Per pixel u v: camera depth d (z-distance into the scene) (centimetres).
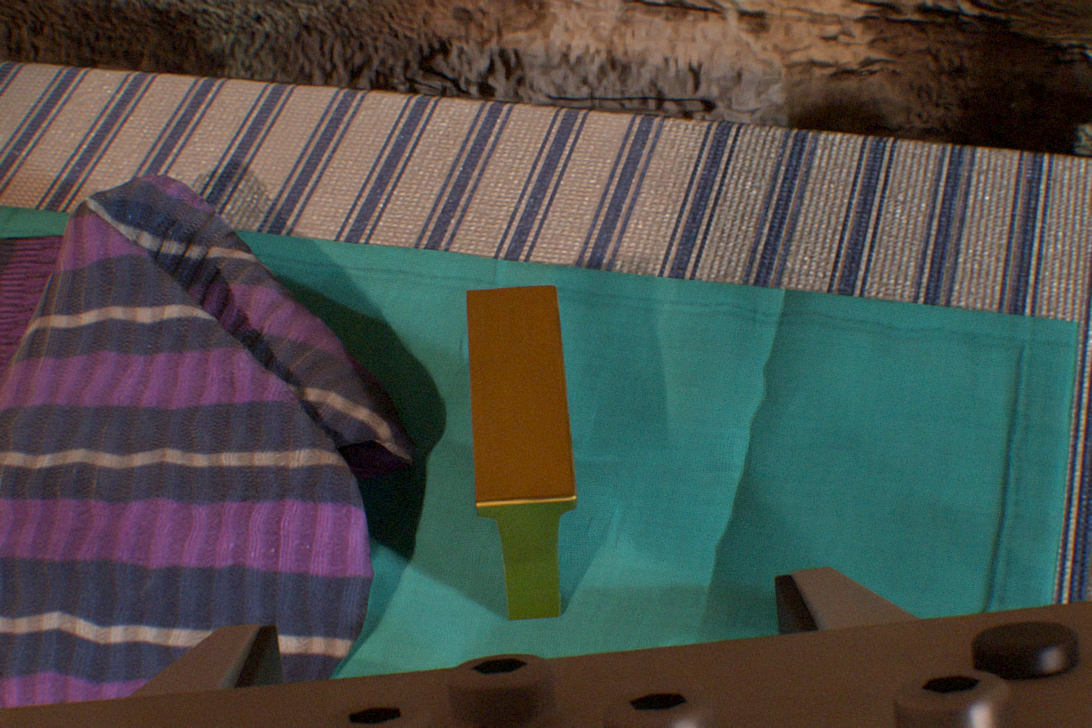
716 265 45.2
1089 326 43.3
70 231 42.6
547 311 39.9
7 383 40.4
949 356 42.6
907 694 11.9
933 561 38.6
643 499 40.0
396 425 40.1
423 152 48.6
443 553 39.2
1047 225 45.8
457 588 38.5
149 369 40.2
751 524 39.4
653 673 13.8
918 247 45.4
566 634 37.6
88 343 40.7
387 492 40.4
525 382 38.5
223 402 39.6
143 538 37.7
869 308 43.8
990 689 11.8
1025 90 71.0
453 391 42.5
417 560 39.1
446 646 37.5
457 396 42.3
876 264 45.0
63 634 36.5
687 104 72.3
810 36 71.2
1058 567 38.4
